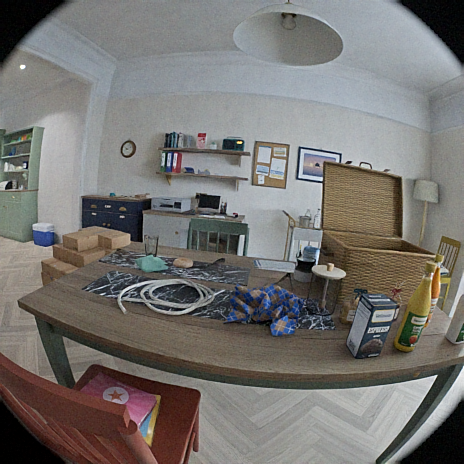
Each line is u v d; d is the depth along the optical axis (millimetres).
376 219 1128
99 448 405
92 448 269
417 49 1550
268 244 3225
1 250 2739
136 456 226
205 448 829
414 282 787
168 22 1970
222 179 3151
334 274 727
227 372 495
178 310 719
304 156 2971
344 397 1172
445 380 495
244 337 615
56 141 3334
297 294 914
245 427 985
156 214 2742
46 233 3278
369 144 2837
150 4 1582
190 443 691
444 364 435
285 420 1033
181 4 1639
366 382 535
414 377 518
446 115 2184
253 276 1072
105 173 3320
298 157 2971
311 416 1049
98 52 2406
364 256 789
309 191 3049
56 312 569
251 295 723
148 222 2786
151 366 596
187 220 2726
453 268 2054
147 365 597
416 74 2065
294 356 540
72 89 3147
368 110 2749
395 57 1910
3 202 3205
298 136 2945
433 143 2622
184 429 555
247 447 852
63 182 3435
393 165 2836
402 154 2787
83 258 1786
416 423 536
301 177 3022
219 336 610
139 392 586
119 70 2993
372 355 512
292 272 1154
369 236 1085
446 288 2119
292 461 752
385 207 1128
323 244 1063
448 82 1824
